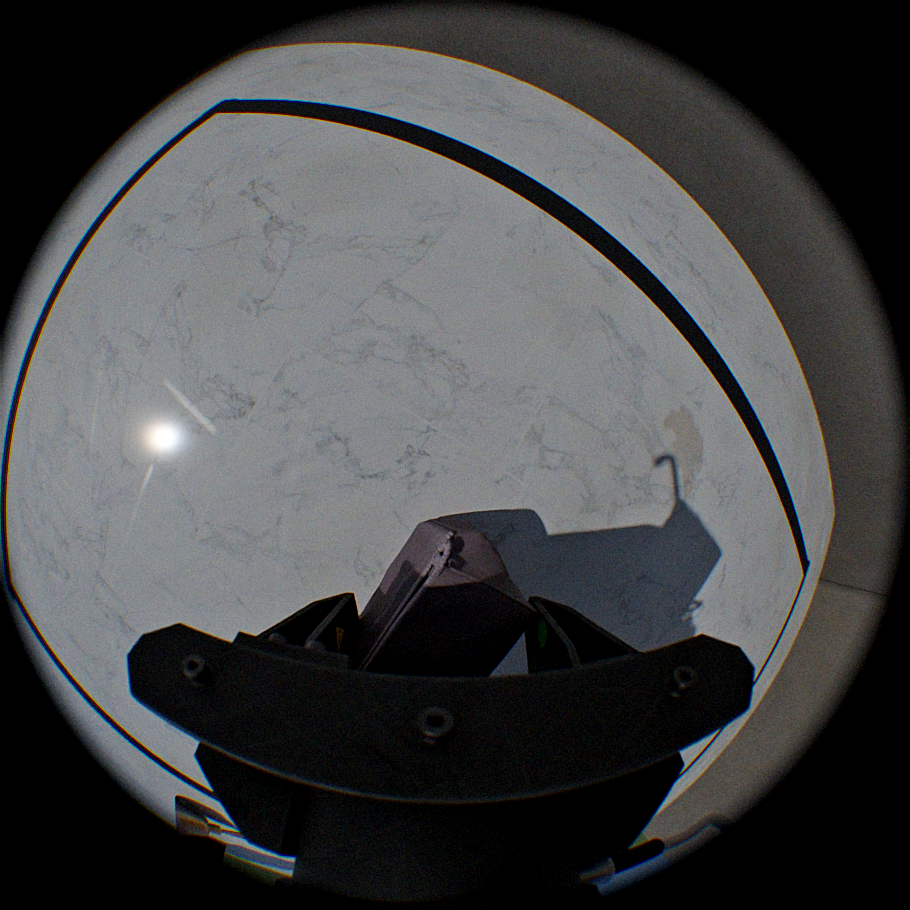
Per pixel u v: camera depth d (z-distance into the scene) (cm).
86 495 9.8
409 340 13.5
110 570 10.2
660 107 16.3
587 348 15.2
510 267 14.3
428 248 13.5
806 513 24.3
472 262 13.9
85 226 7.1
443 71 13.0
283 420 12.5
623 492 15.8
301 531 12.8
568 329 14.9
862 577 39.6
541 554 14.9
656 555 16.5
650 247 16.4
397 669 8.4
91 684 8.2
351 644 9.7
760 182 15.4
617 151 16.3
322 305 12.7
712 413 17.5
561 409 14.9
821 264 16.0
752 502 19.2
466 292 13.9
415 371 13.6
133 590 10.6
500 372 14.3
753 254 29.1
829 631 53.1
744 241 28.5
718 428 17.7
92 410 9.8
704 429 17.3
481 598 8.5
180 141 8.8
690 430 16.9
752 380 19.1
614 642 7.6
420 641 8.4
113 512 10.4
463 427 14.0
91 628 9.2
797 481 22.5
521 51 16.6
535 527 14.8
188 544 11.6
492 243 14.1
